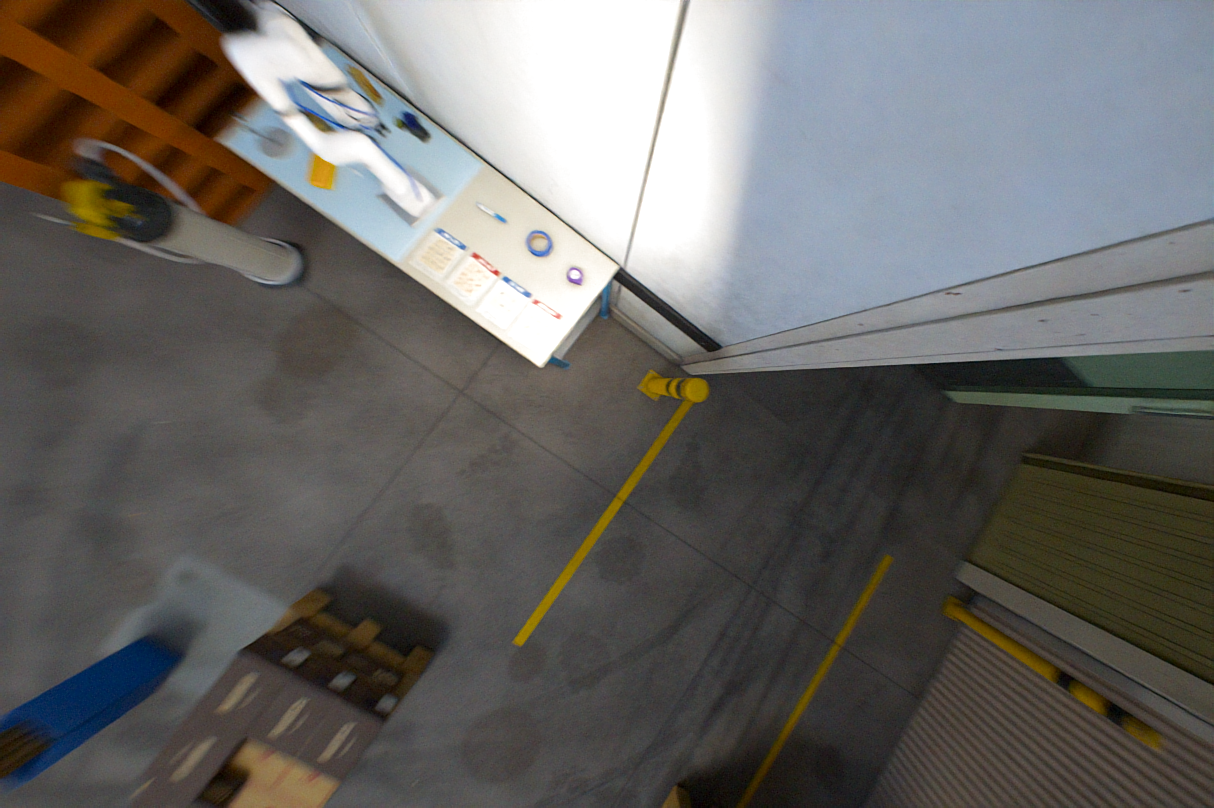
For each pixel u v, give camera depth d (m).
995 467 2.637
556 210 1.190
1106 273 0.330
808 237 0.558
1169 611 1.697
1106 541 2.030
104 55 1.240
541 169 0.974
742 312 0.964
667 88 0.490
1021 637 2.266
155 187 1.481
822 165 0.434
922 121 0.328
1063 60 0.242
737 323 1.055
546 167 0.943
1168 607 1.706
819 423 2.370
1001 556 2.411
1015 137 0.295
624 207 0.864
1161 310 0.317
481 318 1.154
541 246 1.191
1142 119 0.241
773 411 2.311
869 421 2.441
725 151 0.512
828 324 0.725
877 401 2.455
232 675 1.436
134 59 1.239
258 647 1.492
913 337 0.576
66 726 1.346
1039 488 2.465
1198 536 1.755
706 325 1.253
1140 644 1.711
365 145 0.854
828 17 0.305
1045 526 2.310
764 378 2.302
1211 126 0.224
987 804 1.960
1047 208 0.324
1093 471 2.304
